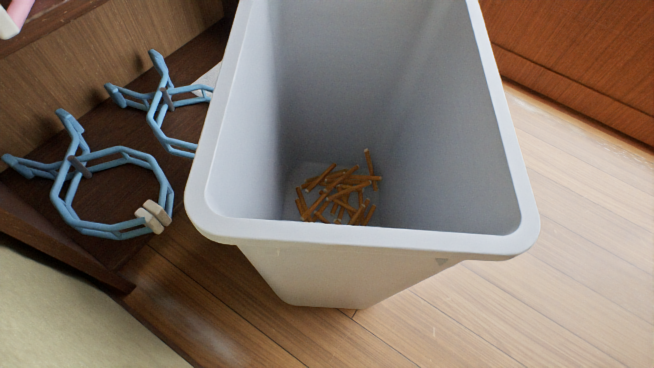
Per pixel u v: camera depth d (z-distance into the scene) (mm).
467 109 368
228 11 825
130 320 493
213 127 278
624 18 732
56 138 634
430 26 472
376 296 489
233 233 236
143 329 501
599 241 738
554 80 896
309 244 240
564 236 736
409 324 620
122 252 542
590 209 776
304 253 308
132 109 682
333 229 243
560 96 917
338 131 667
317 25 480
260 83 421
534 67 901
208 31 814
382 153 699
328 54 519
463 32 397
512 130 305
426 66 509
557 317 649
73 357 233
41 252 485
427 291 653
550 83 907
